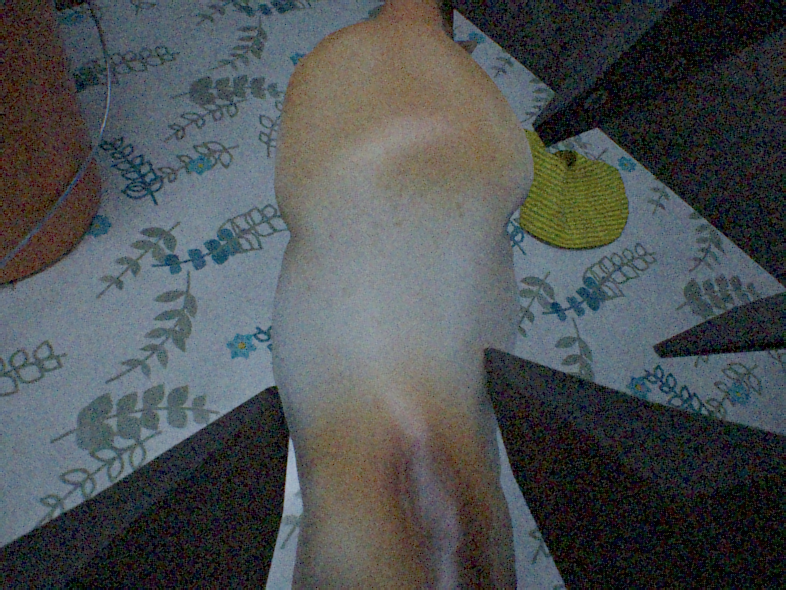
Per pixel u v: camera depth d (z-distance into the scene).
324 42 0.109
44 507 0.381
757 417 0.519
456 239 0.091
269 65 0.627
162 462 0.068
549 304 0.539
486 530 0.076
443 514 0.075
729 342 0.093
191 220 0.512
